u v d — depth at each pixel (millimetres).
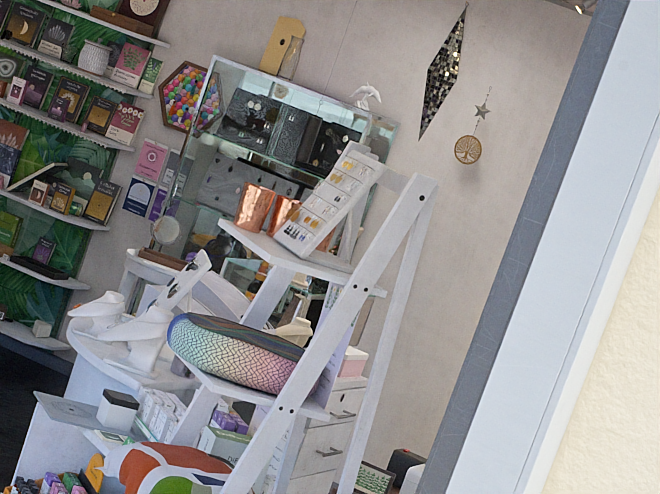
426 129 8032
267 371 4015
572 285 1343
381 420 8200
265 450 4026
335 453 6159
